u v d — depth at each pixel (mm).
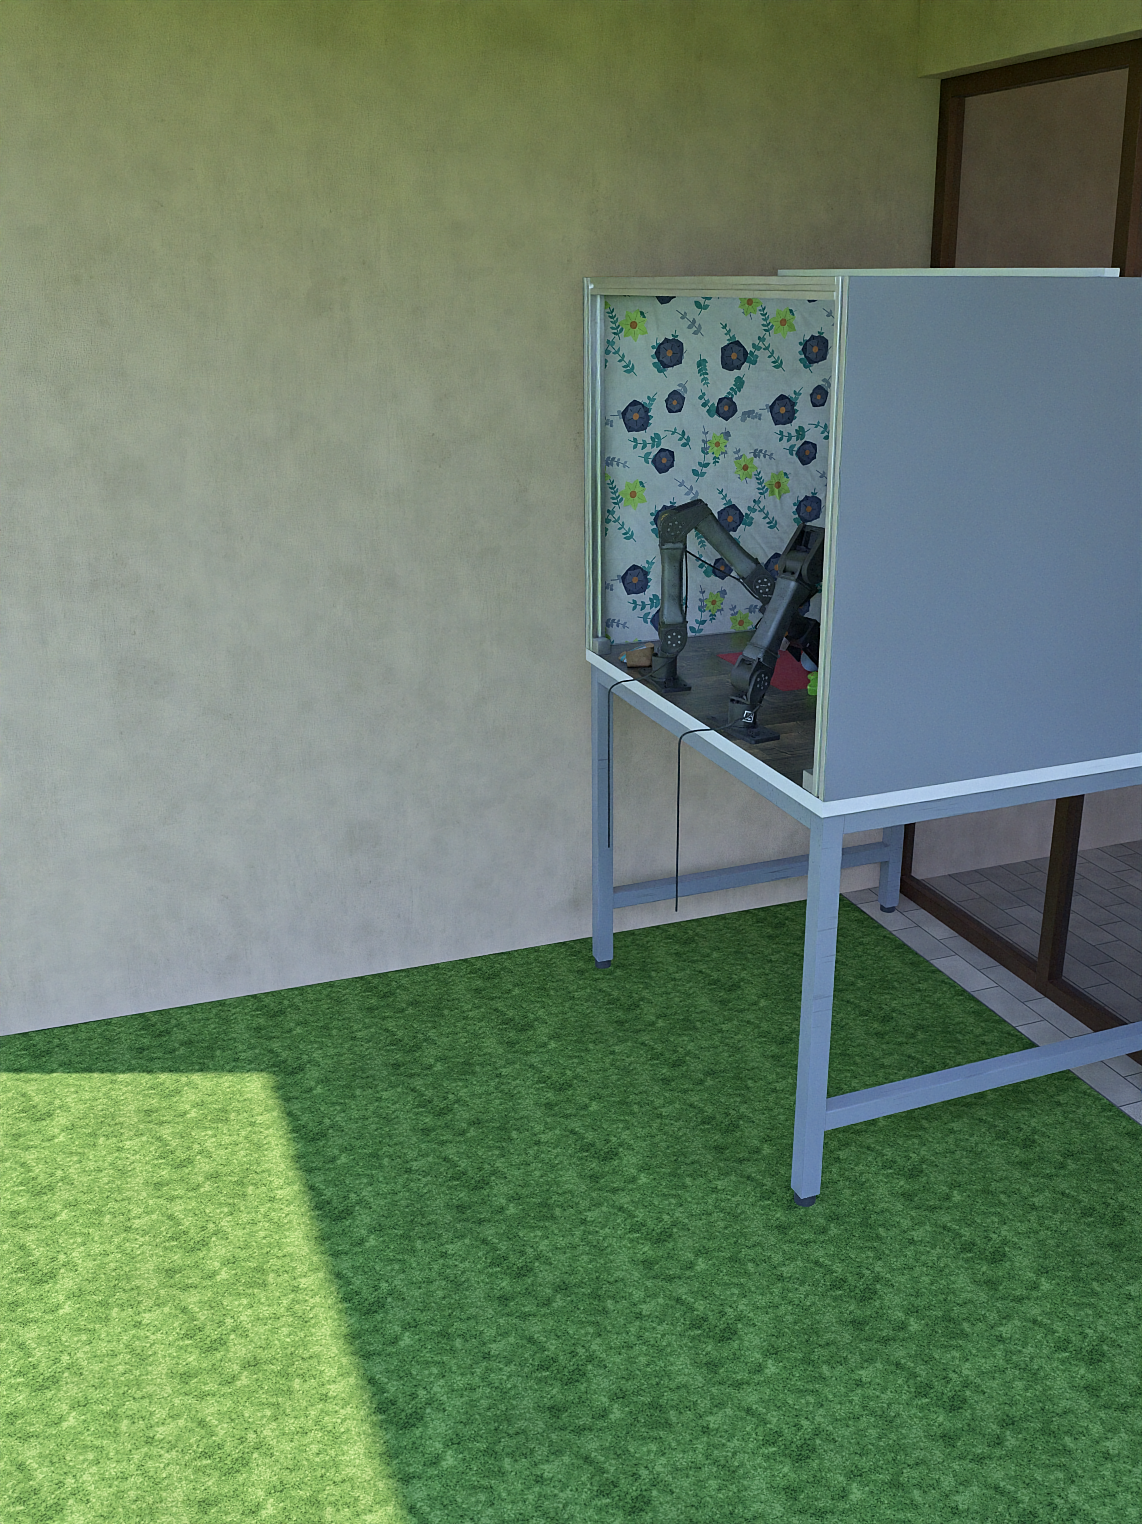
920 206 3738
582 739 3887
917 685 2564
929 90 3643
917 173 3705
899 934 4086
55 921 3532
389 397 3414
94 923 3569
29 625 3288
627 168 3437
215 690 3491
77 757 3424
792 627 3305
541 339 3499
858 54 3547
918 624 2523
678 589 3244
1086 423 2520
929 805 2681
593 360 3378
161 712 3461
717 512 3666
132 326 3163
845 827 2625
